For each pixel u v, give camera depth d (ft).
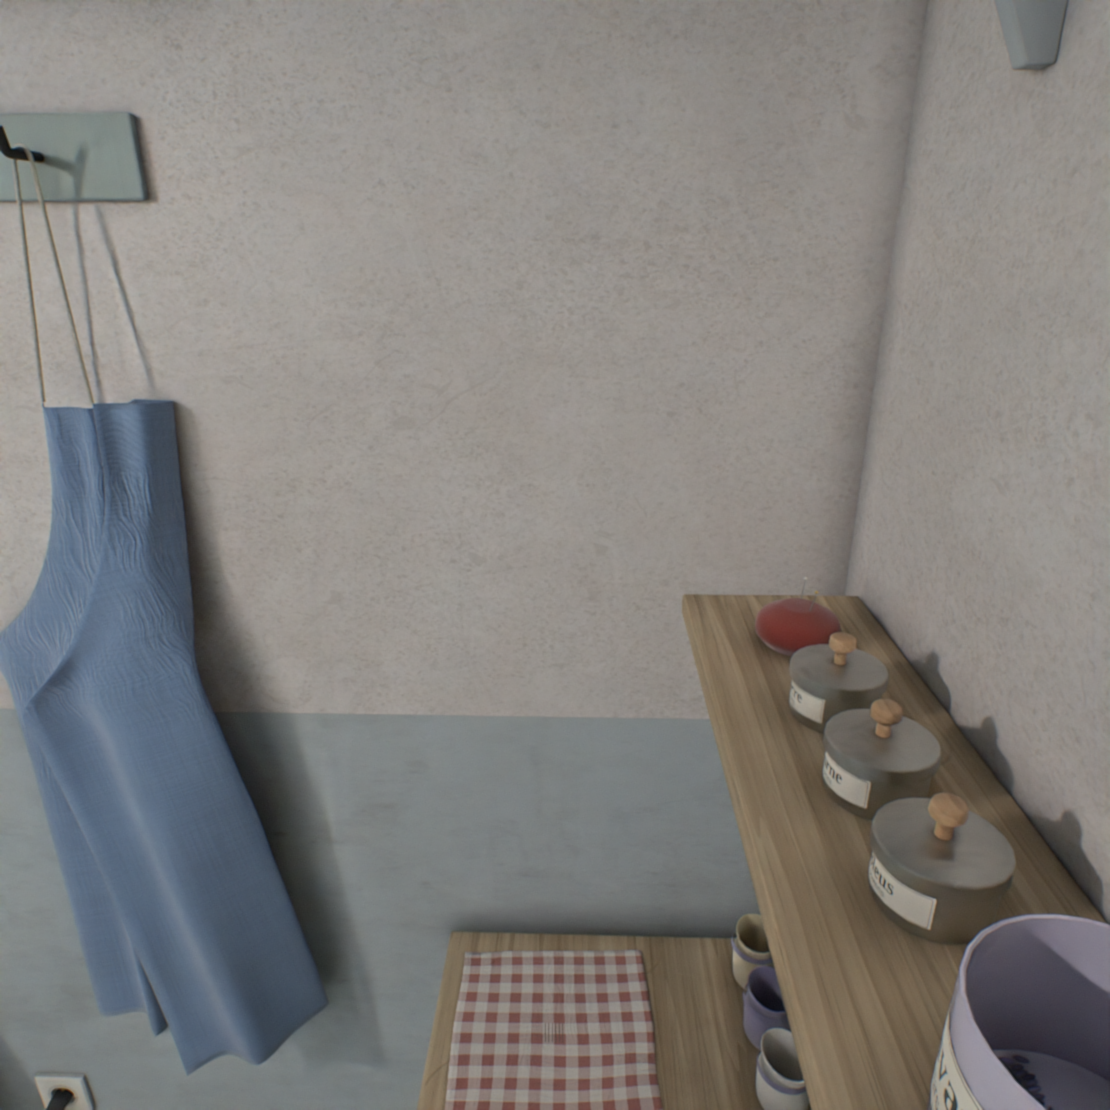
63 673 3.141
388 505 3.141
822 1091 1.277
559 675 3.392
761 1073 2.963
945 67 2.347
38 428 3.079
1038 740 1.845
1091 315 1.664
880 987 1.450
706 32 2.523
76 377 3.001
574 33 2.537
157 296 2.882
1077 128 1.716
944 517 2.332
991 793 1.951
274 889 3.565
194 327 2.917
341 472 3.098
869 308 2.807
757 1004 3.177
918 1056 1.328
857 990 1.445
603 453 3.033
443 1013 3.434
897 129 2.602
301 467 3.097
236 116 2.659
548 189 2.705
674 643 3.316
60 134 2.663
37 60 2.621
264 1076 4.379
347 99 2.629
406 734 3.529
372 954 4.018
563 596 3.257
